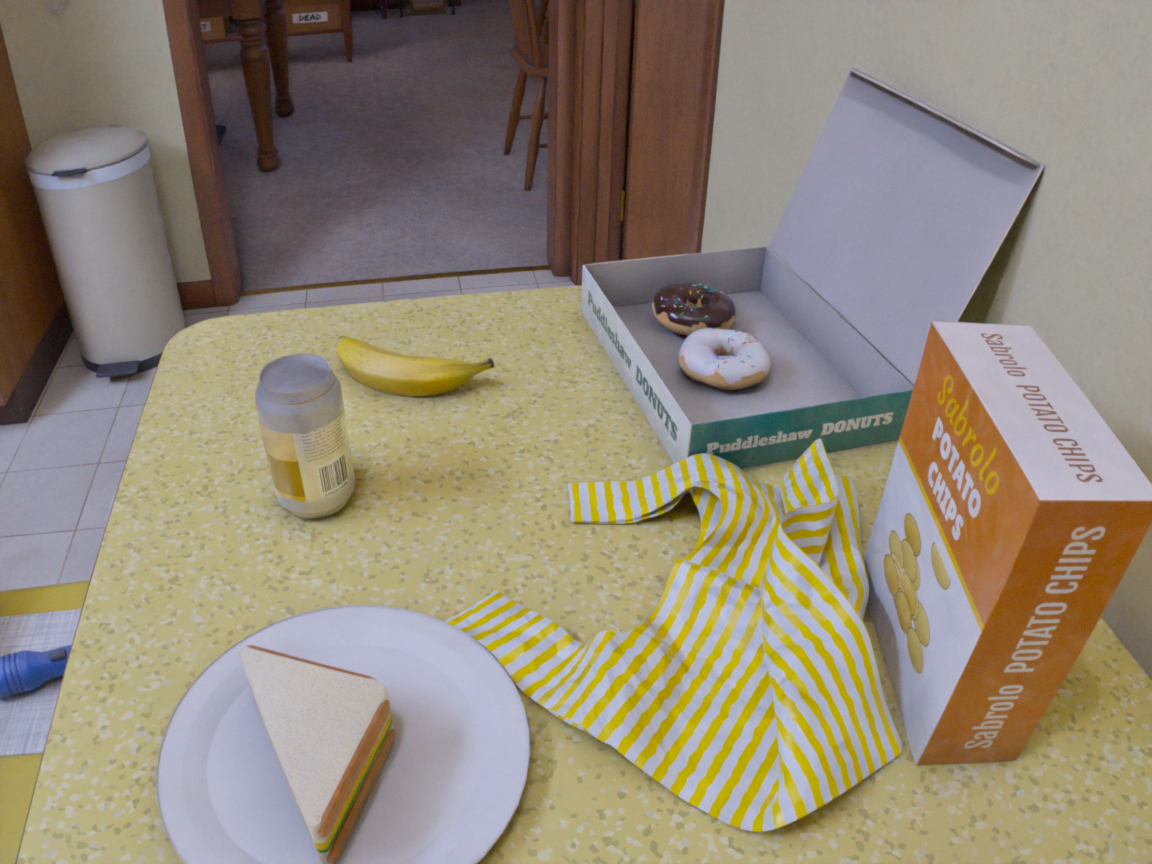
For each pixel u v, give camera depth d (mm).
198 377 864
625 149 2429
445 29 5736
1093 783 502
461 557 669
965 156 739
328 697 500
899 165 815
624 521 702
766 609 575
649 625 593
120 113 2163
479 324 955
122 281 2089
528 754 516
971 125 751
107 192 1961
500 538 687
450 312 975
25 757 800
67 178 1902
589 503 718
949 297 740
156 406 822
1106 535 404
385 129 3888
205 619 609
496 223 3021
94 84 2105
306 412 635
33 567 1648
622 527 699
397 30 5732
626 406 834
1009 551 420
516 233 2956
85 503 1811
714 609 610
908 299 786
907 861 467
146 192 2063
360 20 6055
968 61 740
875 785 509
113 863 454
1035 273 693
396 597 634
